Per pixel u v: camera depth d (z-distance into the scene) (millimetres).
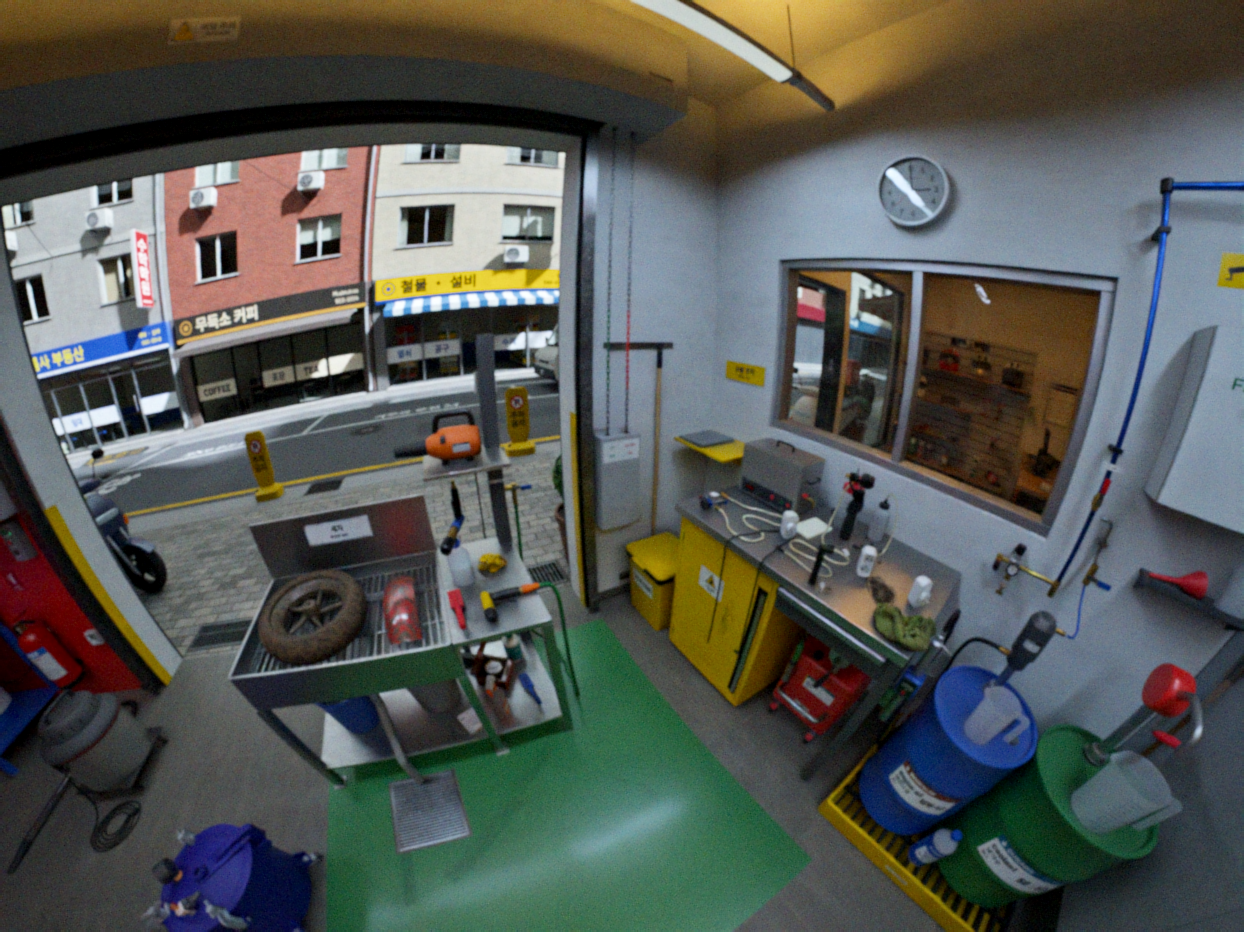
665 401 1992
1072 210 429
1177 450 285
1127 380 419
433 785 936
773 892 608
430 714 1147
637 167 1454
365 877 518
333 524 1080
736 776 1088
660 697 1526
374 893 481
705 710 1441
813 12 644
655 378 1915
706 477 2312
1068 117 327
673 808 969
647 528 2215
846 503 1281
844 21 643
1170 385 317
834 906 517
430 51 582
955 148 651
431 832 748
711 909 582
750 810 929
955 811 538
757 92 1227
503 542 1447
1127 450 439
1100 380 493
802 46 844
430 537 1320
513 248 9669
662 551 1974
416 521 1271
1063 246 489
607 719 1396
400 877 560
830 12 621
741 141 1442
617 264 1603
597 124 1244
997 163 560
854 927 437
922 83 625
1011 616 767
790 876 650
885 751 828
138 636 704
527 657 1561
